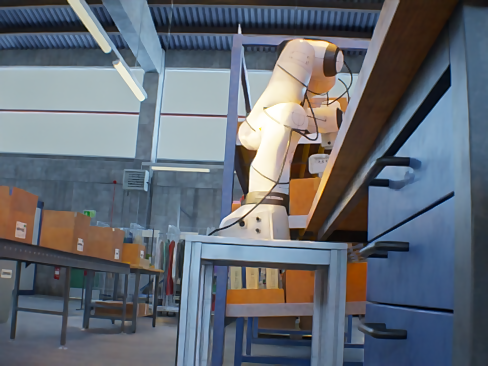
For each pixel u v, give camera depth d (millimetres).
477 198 407
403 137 711
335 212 1521
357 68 16080
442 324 473
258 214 1473
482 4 439
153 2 14160
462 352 401
